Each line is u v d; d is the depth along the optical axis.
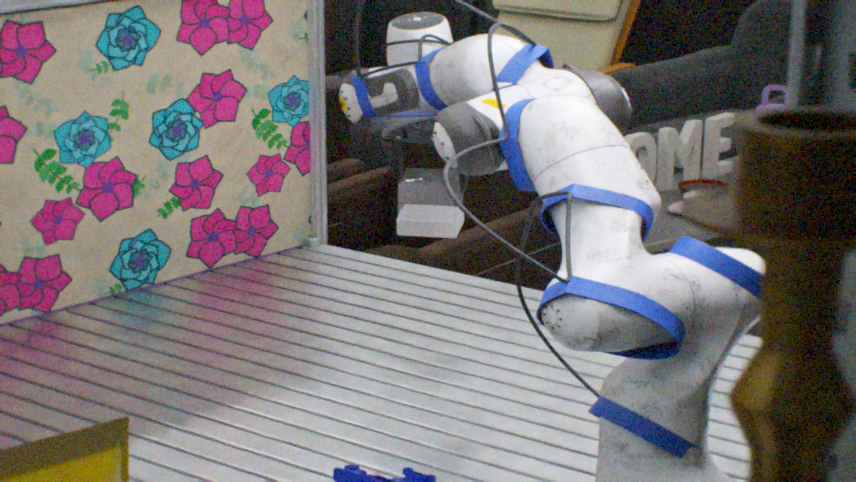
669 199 4.766
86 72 2.760
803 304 0.370
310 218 3.203
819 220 0.358
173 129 2.917
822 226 0.358
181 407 2.415
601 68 6.475
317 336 2.725
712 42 6.816
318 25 3.073
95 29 2.753
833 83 0.583
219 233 3.048
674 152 4.849
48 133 2.735
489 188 4.310
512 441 2.297
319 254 3.155
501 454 2.255
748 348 2.659
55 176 2.765
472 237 3.976
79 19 2.727
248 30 2.985
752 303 1.911
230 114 3.001
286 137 3.110
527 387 2.495
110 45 2.782
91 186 2.821
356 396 2.458
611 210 1.907
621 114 2.087
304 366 2.578
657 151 5.087
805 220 0.358
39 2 2.647
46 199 2.762
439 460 2.235
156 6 2.830
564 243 1.932
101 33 2.764
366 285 2.972
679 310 1.864
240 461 2.231
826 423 0.375
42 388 2.487
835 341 0.609
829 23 0.578
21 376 2.535
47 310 2.816
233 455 2.250
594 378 2.530
